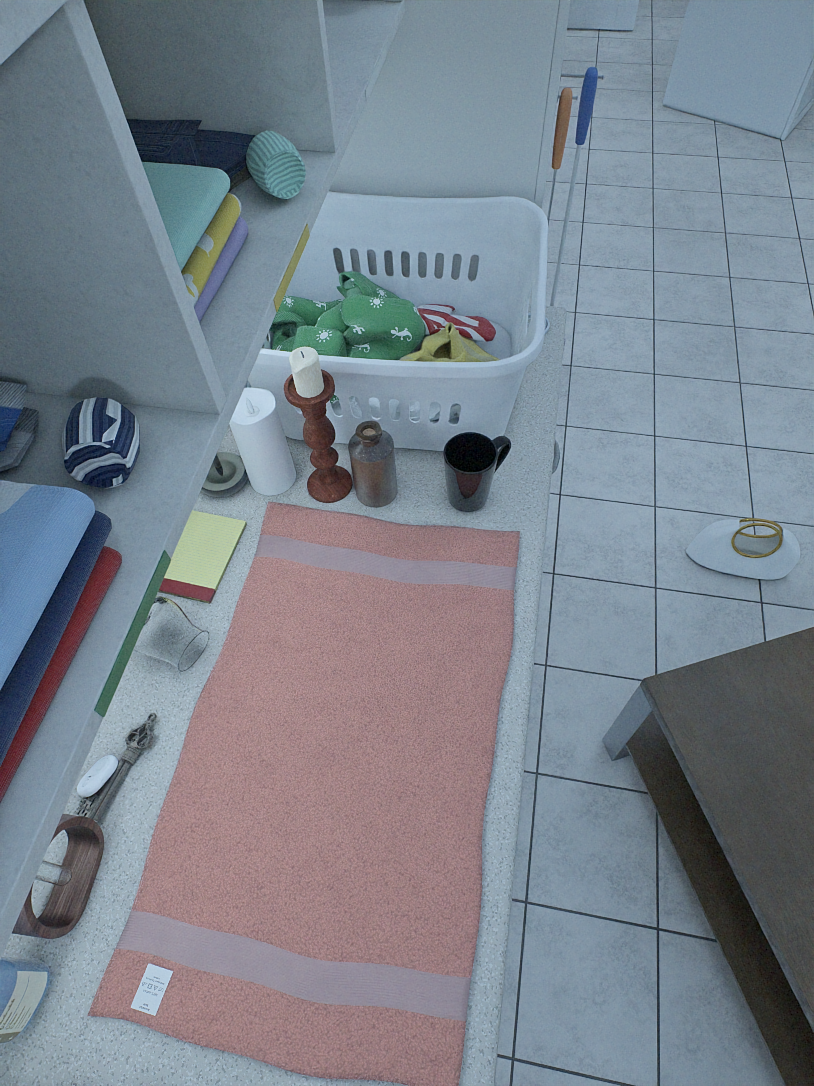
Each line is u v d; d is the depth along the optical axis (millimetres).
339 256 1405
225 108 749
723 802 1305
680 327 2652
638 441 2357
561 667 1932
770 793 1311
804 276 2786
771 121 3296
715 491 2233
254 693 962
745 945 1419
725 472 2272
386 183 1256
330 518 1115
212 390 540
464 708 938
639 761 1625
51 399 577
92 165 393
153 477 528
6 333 526
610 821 1709
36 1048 756
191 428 554
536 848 1683
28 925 721
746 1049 1458
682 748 1362
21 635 387
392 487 1107
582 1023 1492
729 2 3072
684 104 3468
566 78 3731
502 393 1043
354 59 886
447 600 1029
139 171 404
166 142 734
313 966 784
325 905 817
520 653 983
